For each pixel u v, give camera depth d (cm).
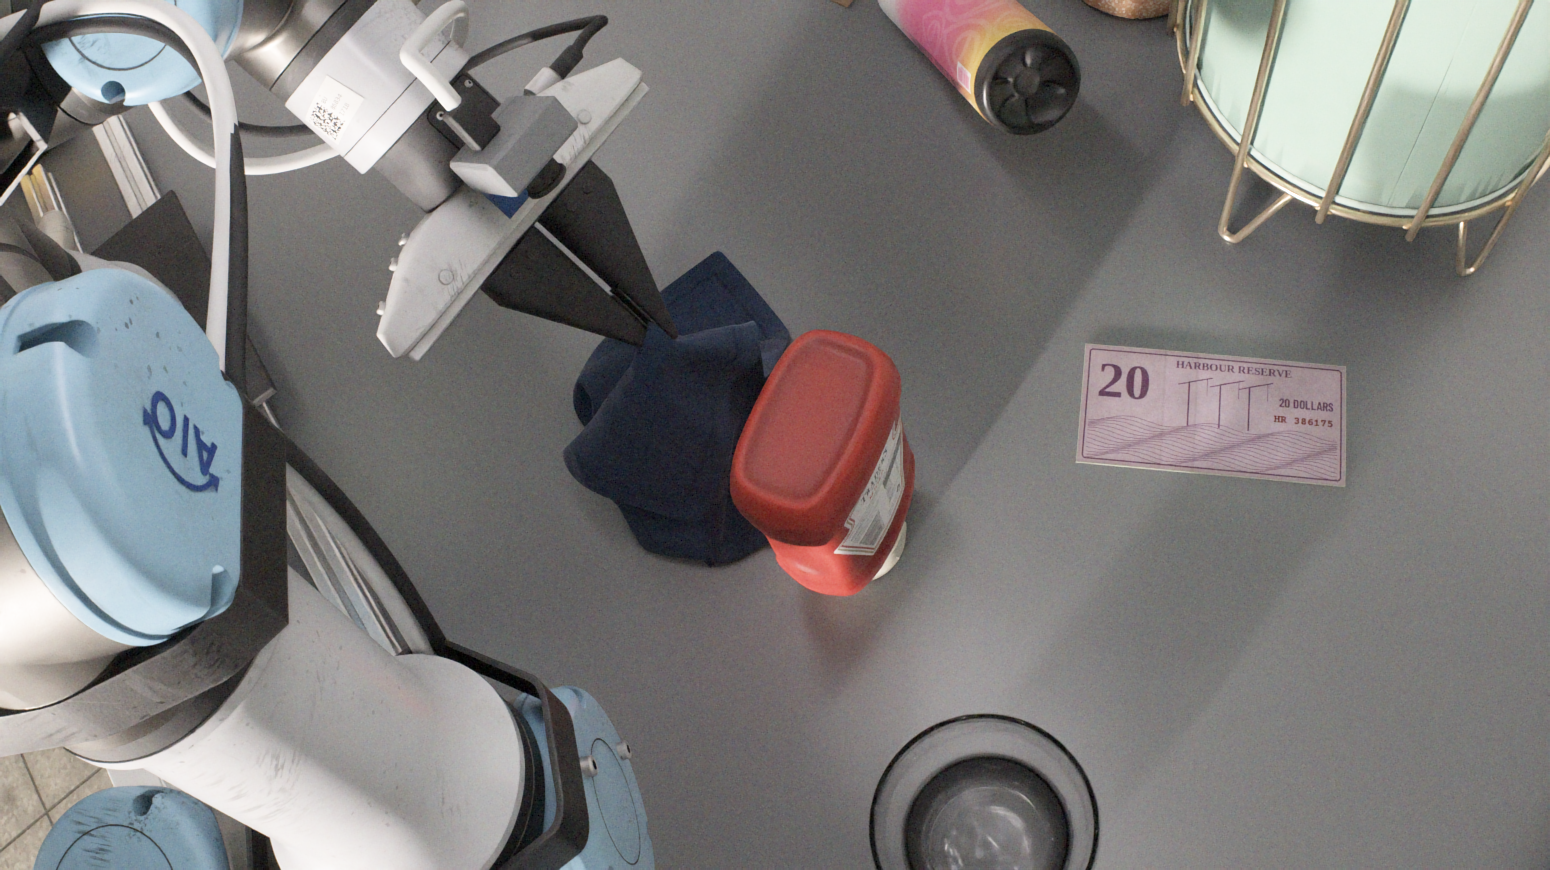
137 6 32.3
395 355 49.4
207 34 31.9
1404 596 58.2
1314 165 56.5
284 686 29.4
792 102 73.8
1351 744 56.5
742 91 74.7
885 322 68.0
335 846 34.4
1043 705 59.9
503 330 72.2
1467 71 46.3
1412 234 56.7
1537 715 55.0
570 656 65.0
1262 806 56.4
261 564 25.8
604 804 42.7
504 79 78.4
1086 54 71.4
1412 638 57.5
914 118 71.9
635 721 63.3
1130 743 58.5
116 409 22.0
